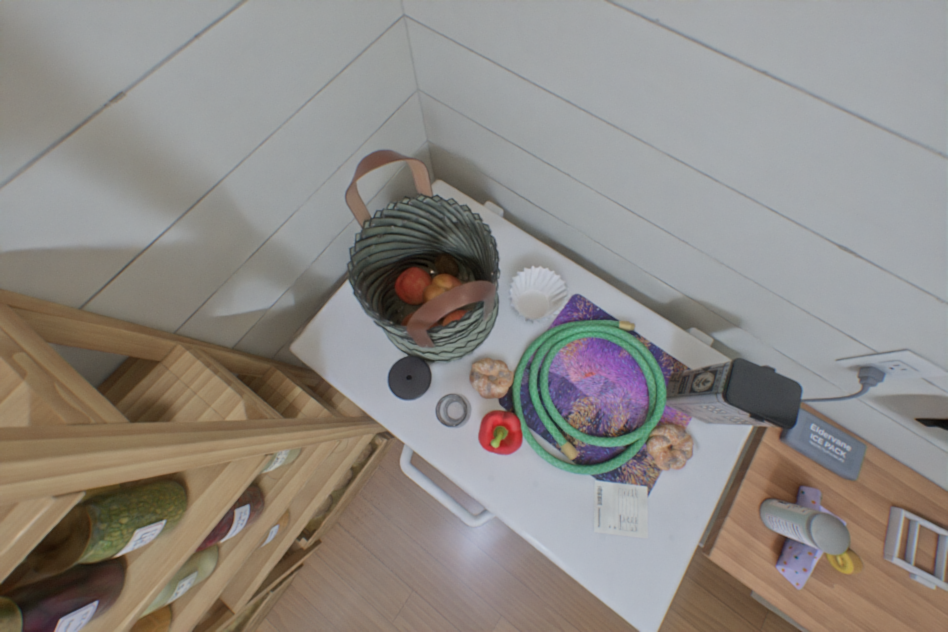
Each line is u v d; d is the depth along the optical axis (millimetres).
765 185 471
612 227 728
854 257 477
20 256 374
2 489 217
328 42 522
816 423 771
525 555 1371
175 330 588
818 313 588
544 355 733
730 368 541
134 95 376
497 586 1341
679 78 429
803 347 674
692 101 441
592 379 718
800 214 474
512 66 559
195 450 358
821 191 435
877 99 340
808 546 675
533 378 702
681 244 649
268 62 468
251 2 415
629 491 657
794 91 373
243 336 739
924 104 324
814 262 518
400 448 1486
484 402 707
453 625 1305
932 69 305
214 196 512
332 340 744
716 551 726
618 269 837
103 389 528
